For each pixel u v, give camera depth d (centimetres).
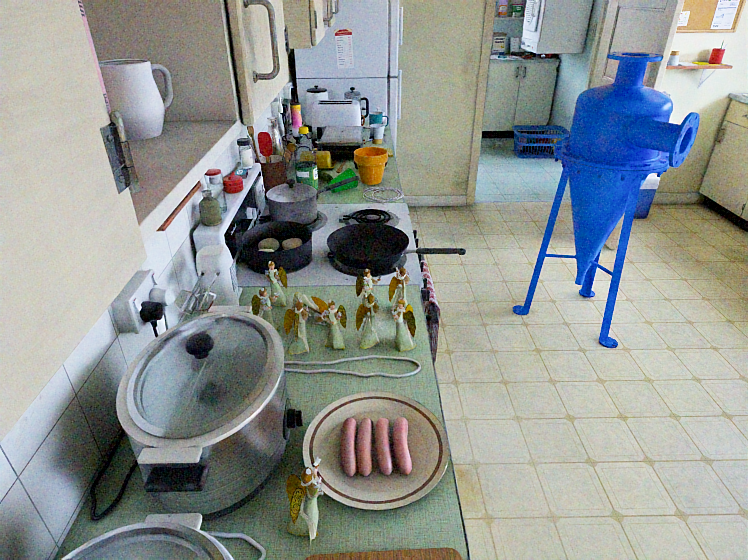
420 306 128.3
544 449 199.3
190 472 67.1
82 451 79.5
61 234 25.8
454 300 293.9
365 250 151.6
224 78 66.6
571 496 180.9
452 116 383.3
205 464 68.4
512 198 434.3
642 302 291.2
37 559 68.5
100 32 63.5
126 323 90.7
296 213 165.4
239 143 168.4
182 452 64.7
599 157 218.1
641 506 177.3
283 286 137.7
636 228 379.6
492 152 554.3
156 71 66.0
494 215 402.4
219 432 67.6
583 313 281.7
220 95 67.7
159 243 110.0
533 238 365.5
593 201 232.5
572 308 286.1
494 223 388.8
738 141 371.6
